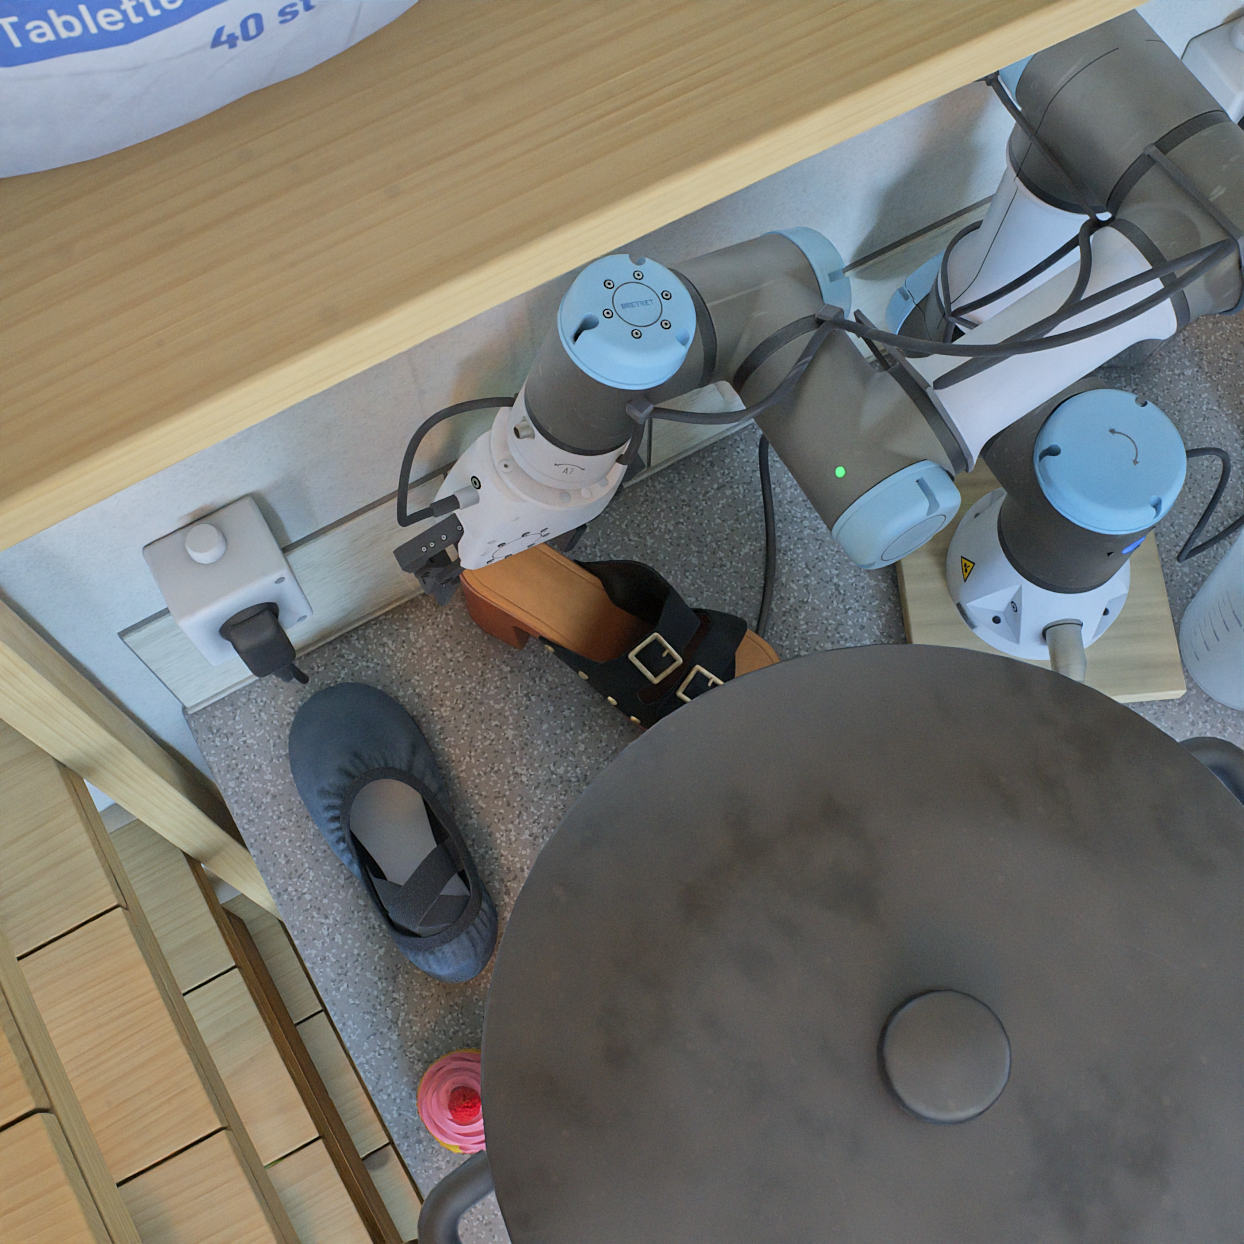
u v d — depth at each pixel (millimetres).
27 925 857
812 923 628
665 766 666
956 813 645
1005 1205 589
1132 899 634
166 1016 841
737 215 894
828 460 732
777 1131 600
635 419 738
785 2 377
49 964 850
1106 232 729
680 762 666
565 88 367
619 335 702
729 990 619
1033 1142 597
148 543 865
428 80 368
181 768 1111
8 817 879
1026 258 855
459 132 362
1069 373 733
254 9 328
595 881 647
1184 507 1136
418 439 828
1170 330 731
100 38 311
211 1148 816
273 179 358
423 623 1102
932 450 726
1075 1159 596
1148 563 1102
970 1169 594
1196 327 1190
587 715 1079
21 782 886
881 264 1040
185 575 856
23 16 300
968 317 915
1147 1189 593
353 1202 1069
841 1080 605
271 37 346
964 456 734
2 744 894
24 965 849
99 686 987
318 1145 1081
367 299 346
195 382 339
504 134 362
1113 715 677
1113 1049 611
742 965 623
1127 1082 606
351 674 1088
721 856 642
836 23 374
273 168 359
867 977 620
